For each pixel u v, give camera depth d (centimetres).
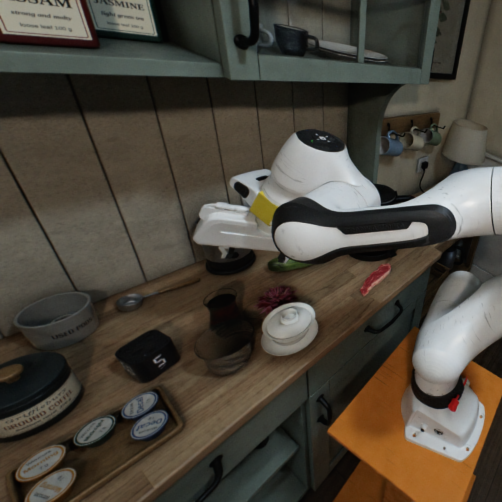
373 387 77.7
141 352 54.1
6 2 30.3
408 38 83.2
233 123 74.4
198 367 59.5
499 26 159.9
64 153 53.2
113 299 66.9
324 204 40.6
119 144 58.7
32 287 56.4
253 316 71.3
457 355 51.8
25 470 41.3
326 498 108.8
